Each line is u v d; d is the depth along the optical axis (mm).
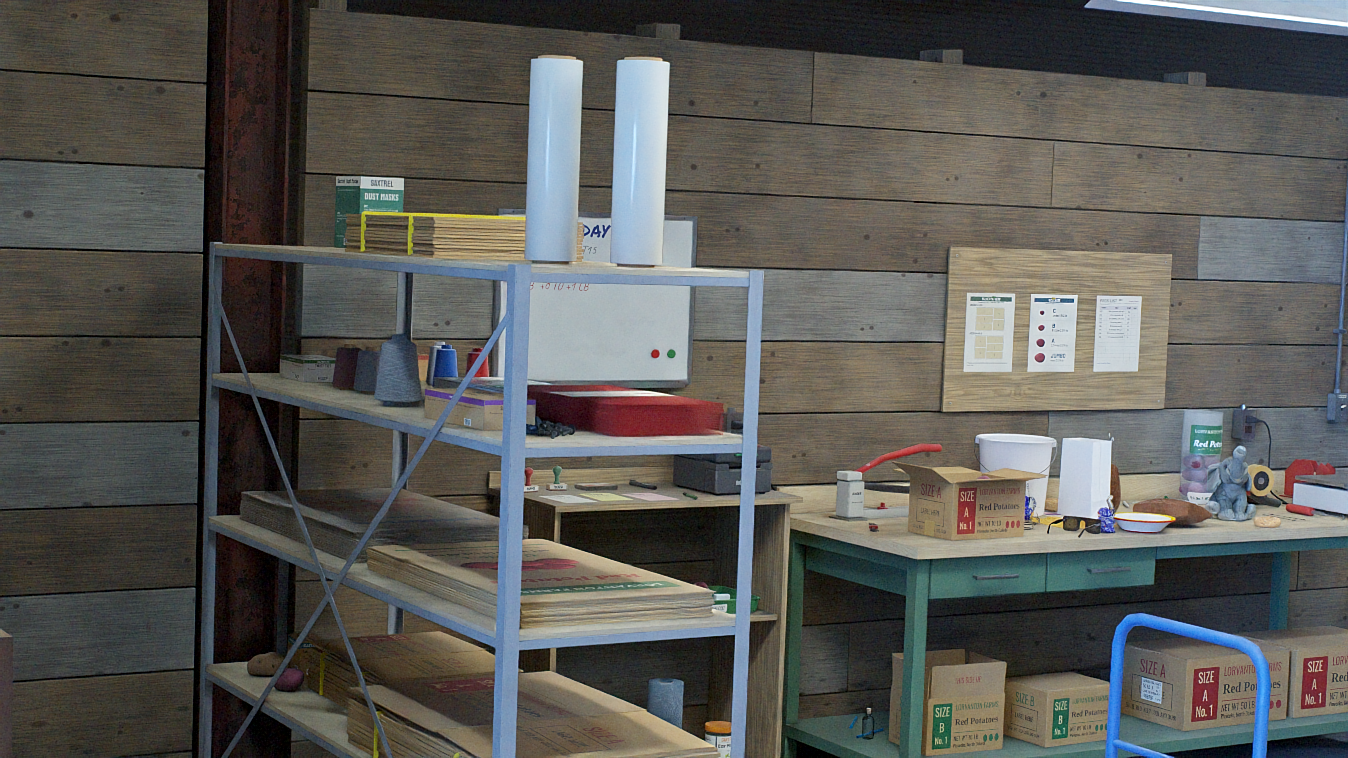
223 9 6413
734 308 7345
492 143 6850
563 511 6550
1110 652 8308
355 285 6659
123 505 6397
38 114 6144
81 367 6261
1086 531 7281
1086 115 8040
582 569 5113
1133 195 8187
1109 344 8159
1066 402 8078
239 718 6680
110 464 6326
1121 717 7795
